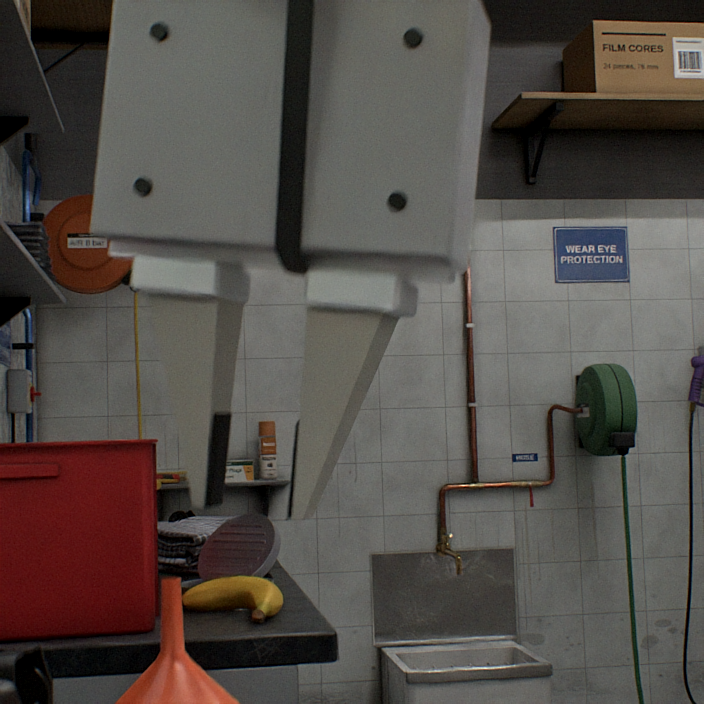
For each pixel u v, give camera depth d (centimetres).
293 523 438.6
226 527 154.6
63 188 437.7
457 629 443.2
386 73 37.8
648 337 463.7
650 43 433.8
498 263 458.0
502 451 451.8
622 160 468.6
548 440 454.7
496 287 457.1
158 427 434.9
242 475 427.2
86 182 439.0
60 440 429.7
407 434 447.4
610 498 456.0
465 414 451.1
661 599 455.4
